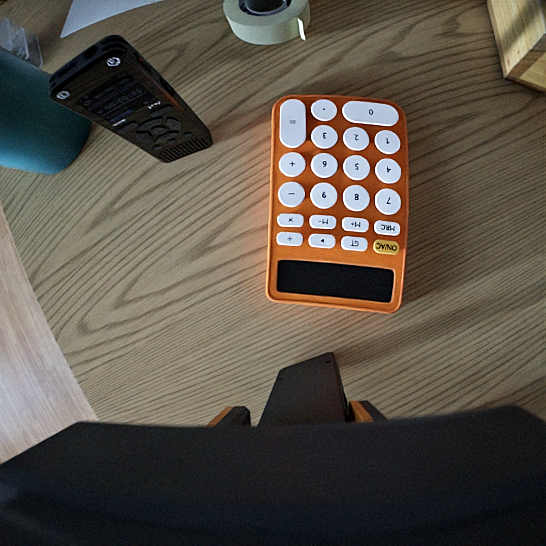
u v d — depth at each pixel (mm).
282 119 130
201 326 191
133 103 97
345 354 171
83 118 162
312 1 109
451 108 112
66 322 224
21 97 109
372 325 162
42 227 208
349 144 125
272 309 176
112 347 216
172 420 217
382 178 125
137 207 182
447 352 152
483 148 113
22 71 100
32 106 120
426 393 162
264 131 149
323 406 105
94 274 204
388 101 113
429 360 157
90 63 66
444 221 134
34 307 1198
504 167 111
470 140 114
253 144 153
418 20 94
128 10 137
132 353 212
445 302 146
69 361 233
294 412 112
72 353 230
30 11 151
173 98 103
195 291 187
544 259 117
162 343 203
